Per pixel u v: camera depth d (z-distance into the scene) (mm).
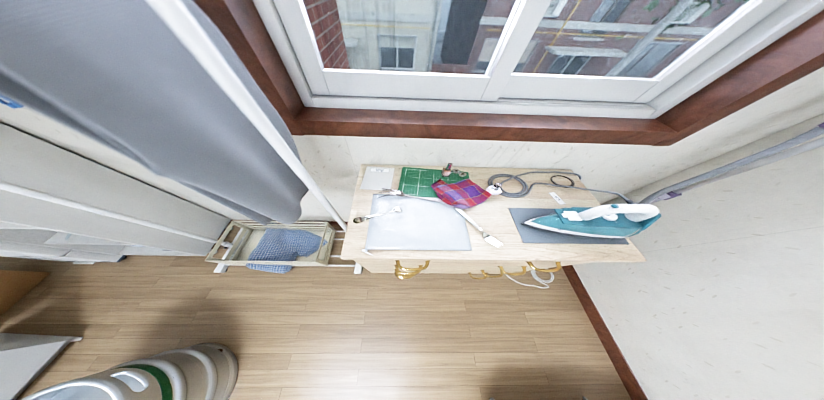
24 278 1027
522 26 398
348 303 1061
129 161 696
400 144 606
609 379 899
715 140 583
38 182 583
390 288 1119
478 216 560
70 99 177
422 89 526
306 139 588
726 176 578
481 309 1066
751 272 584
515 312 1063
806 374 502
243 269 1157
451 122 536
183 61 249
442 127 533
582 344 981
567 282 1177
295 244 1206
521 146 612
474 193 611
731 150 624
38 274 1067
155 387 605
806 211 508
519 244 507
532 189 639
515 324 1026
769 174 561
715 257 650
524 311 1067
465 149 626
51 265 1131
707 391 657
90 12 179
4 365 732
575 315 1064
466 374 892
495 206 587
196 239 1052
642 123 573
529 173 690
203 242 1090
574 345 977
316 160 685
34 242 830
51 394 583
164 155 241
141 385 608
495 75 490
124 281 1091
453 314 1046
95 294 1044
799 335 512
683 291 719
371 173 659
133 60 205
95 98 188
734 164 511
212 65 216
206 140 277
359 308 1048
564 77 521
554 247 505
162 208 894
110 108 197
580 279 1118
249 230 1240
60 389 592
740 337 598
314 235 1263
